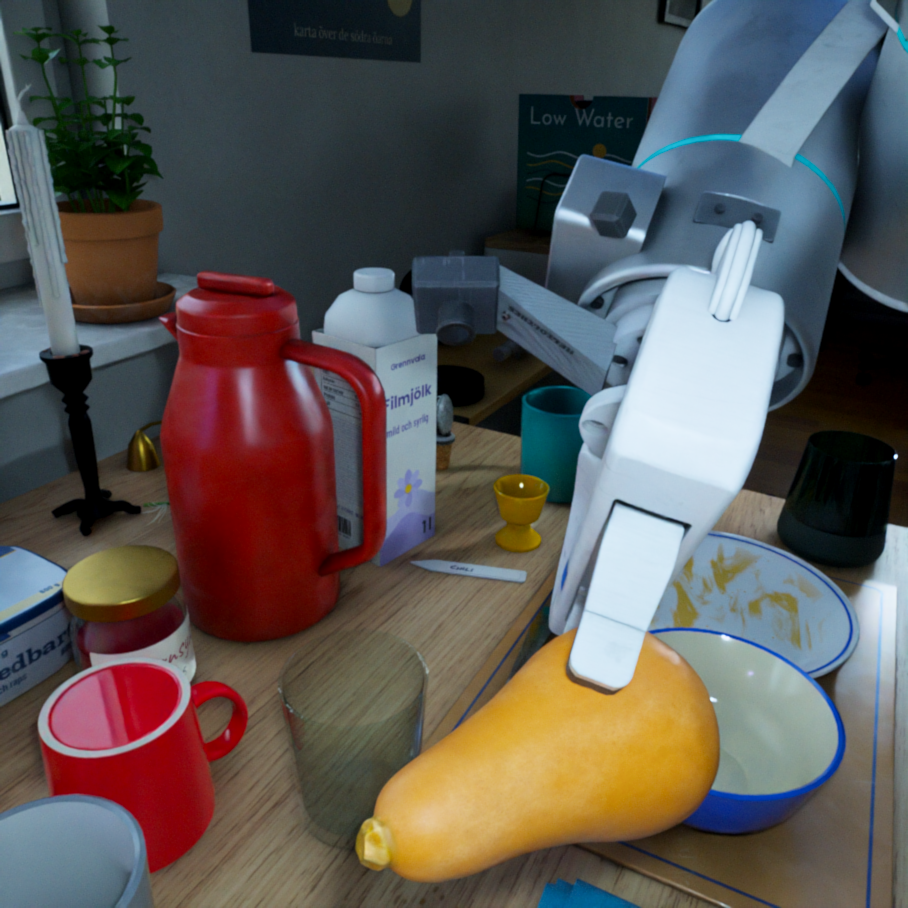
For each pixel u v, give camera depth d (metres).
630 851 0.426
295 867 0.417
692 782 0.235
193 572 0.566
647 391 0.205
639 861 0.421
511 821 0.212
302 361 0.518
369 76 1.496
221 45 1.179
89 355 0.676
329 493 0.577
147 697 0.416
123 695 0.417
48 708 0.405
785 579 0.643
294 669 0.557
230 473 0.520
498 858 0.213
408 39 1.576
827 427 2.927
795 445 2.772
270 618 0.572
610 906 0.389
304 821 0.443
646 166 0.339
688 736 0.234
